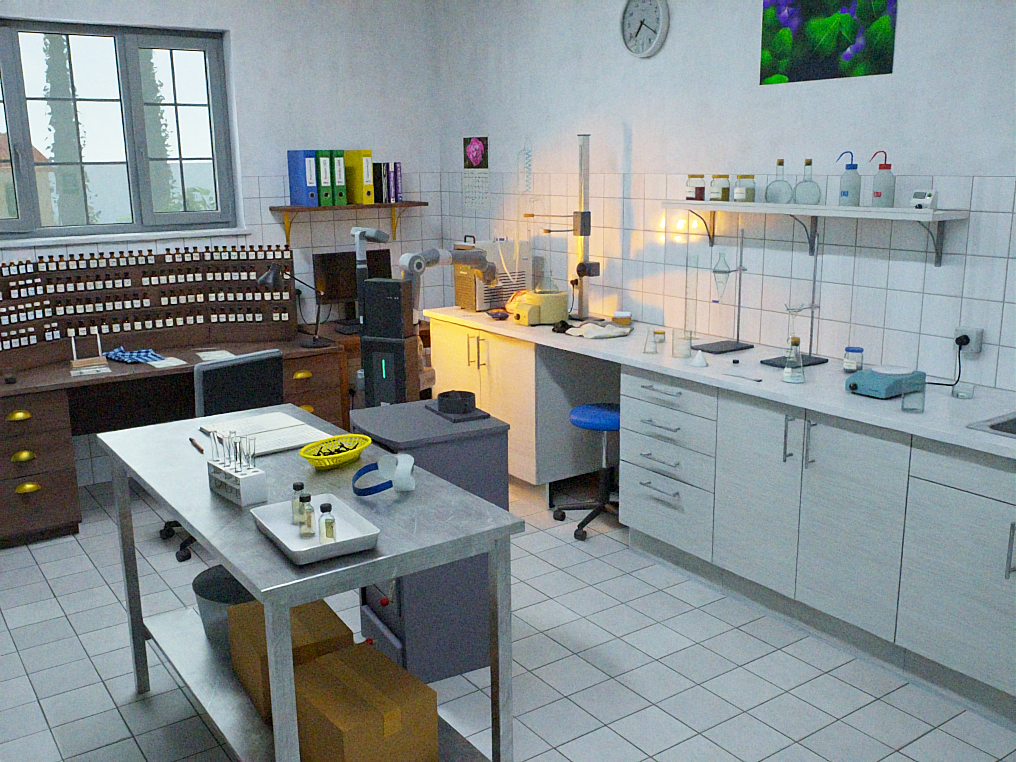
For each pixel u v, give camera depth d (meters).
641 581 3.986
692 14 4.260
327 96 5.652
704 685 3.196
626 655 3.396
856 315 3.789
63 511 4.478
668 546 4.077
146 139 5.222
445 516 2.286
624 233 4.825
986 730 2.927
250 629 2.684
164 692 3.202
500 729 2.366
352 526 2.211
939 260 3.466
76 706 3.124
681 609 3.735
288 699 2.012
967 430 2.862
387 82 5.852
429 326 5.664
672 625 3.608
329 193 5.497
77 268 5.012
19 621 3.711
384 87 5.846
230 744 2.502
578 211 4.781
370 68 5.773
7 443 4.291
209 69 5.344
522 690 3.182
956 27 3.302
